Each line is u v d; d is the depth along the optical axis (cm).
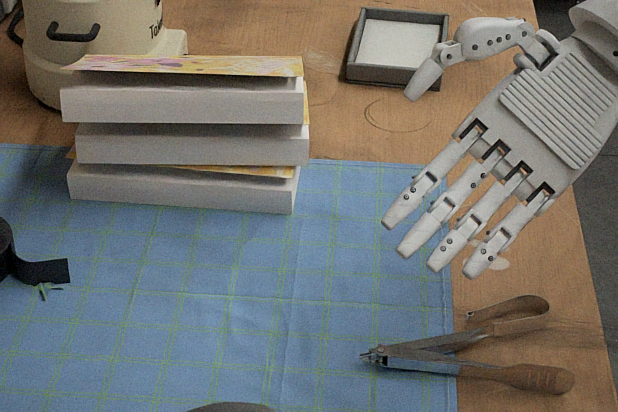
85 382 82.4
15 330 86.8
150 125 98.1
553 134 72.6
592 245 245.3
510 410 81.0
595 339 87.3
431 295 91.0
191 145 96.4
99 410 80.1
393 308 89.6
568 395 82.3
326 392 82.0
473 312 87.7
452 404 81.2
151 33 111.5
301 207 100.6
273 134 97.1
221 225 98.2
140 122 93.3
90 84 94.1
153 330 87.1
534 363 85.0
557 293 91.7
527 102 72.6
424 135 111.0
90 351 85.0
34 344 85.6
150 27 111.0
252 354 85.1
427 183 73.4
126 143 96.1
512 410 81.0
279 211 99.5
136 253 94.7
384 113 114.2
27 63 112.7
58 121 111.9
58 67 109.8
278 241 96.5
